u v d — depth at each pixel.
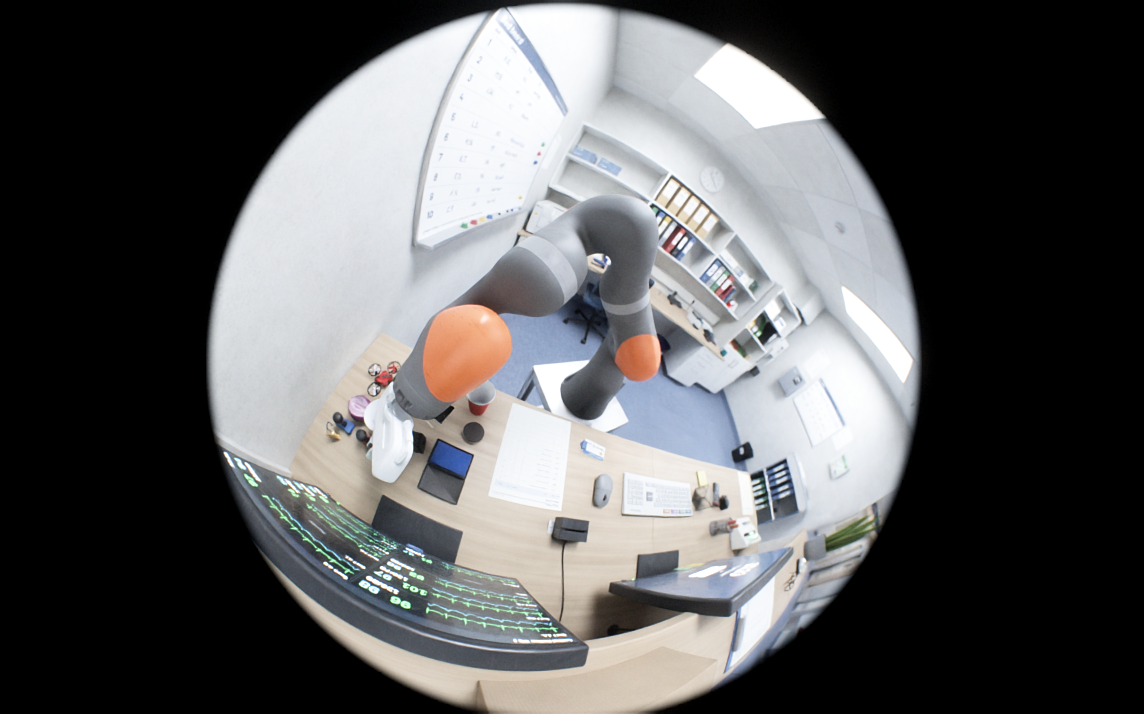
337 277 0.278
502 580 0.254
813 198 0.494
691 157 1.226
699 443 2.157
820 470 1.070
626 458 0.709
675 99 0.657
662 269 2.243
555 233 0.302
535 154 0.866
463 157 0.431
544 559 0.395
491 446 0.539
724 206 1.485
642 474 0.692
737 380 3.053
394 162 0.239
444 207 0.535
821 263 0.991
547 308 0.330
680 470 0.781
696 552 0.535
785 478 1.326
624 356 0.596
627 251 0.355
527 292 0.300
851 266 0.515
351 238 0.265
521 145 0.670
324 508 0.139
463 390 0.285
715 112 0.543
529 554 0.392
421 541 0.296
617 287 0.451
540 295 0.303
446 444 0.471
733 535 0.623
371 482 0.319
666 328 2.828
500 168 0.680
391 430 0.225
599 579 0.395
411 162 0.285
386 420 0.256
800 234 1.039
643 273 0.403
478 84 0.205
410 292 0.640
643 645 0.097
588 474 0.611
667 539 0.546
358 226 0.266
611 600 0.353
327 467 0.263
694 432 2.237
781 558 0.187
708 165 1.224
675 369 2.465
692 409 2.517
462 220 0.700
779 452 1.790
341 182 0.151
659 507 0.607
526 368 1.720
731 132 0.645
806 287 1.626
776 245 1.513
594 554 0.446
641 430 1.867
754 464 2.100
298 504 0.085
